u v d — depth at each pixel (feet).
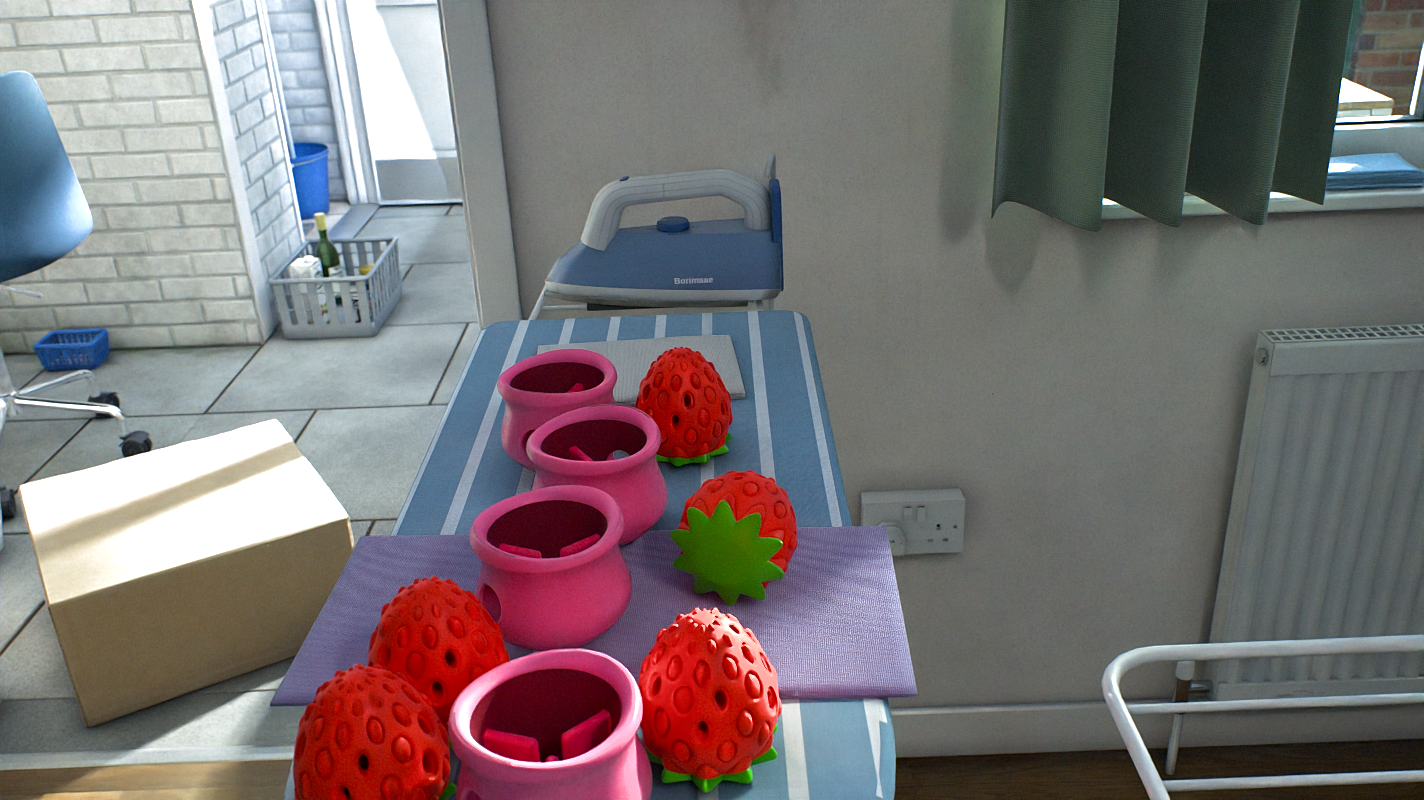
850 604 2.752
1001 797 6.316
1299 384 5.430
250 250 12.191
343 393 11.243
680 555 2.740
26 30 11.087
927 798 6.330
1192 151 4.913
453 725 1.991
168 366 11.989
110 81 11.301
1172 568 6.153
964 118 5.185
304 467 8.071
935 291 5.514
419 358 11.927
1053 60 4.581
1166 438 5.841
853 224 5.378
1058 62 4.553
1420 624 5.966
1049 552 6.106
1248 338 5.625
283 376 11.655
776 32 5.028
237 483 7.908
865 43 5.050
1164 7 4.420
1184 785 2.229
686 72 5.093
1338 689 6.125
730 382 3.842
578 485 2.696
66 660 6.878
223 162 11.611
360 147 16.629
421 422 10.625
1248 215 4.580
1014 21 4.690
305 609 7.551
